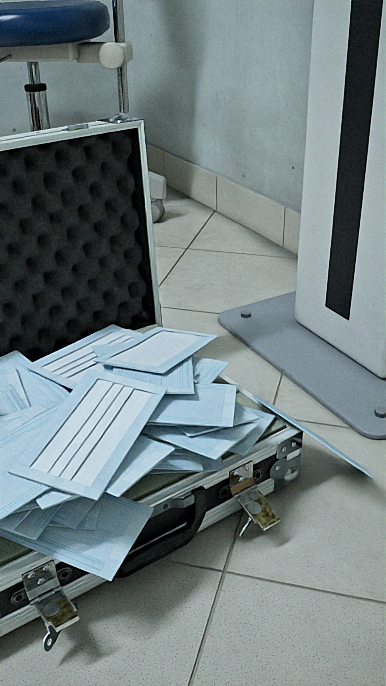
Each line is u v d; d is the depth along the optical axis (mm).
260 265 1462
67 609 632
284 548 763
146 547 718
